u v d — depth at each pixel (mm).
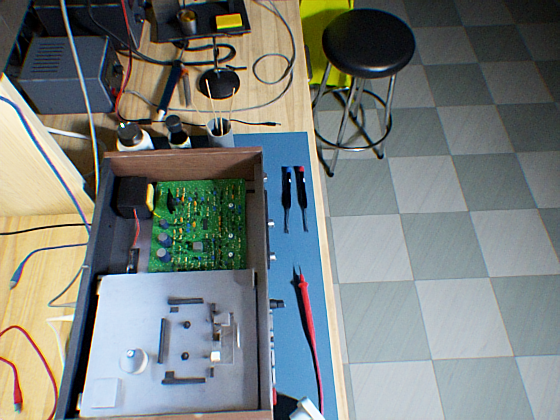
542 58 2223
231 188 740
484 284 1615
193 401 528
